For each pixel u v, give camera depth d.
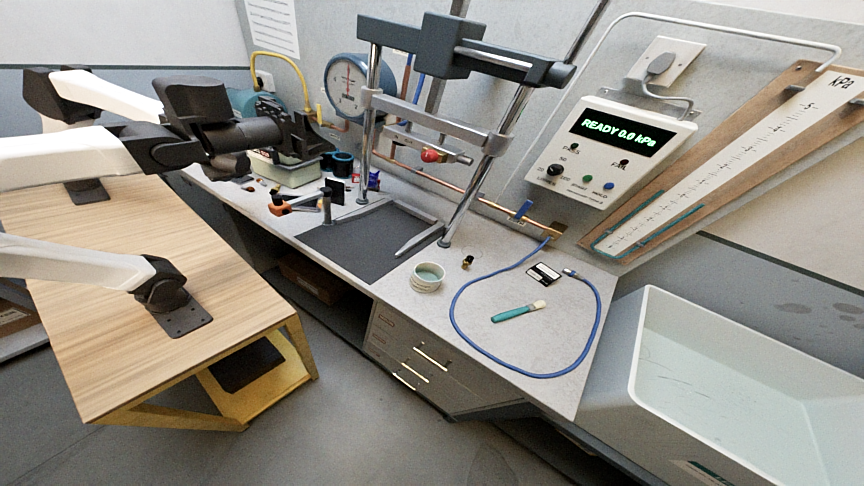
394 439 1.124
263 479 0.970
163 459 0.966
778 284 0.738
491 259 0.878
